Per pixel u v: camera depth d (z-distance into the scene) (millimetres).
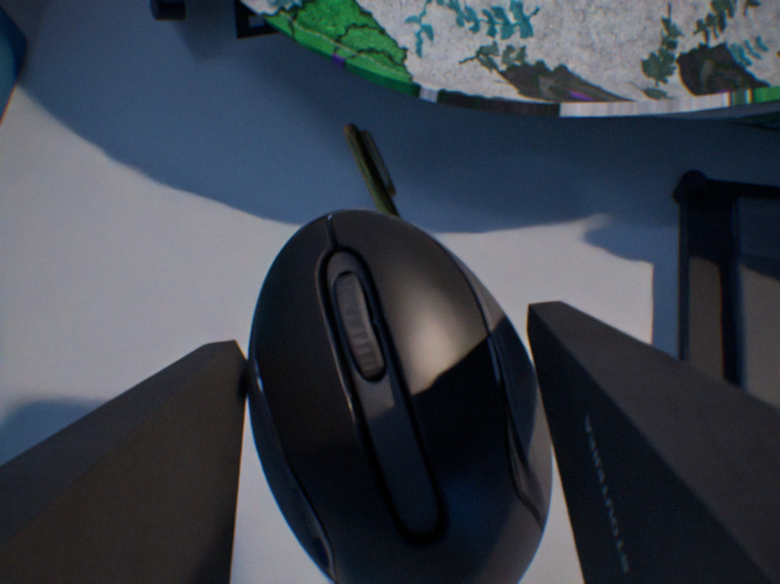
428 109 317
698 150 300
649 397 74
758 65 310
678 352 261
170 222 298
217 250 291
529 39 253
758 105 209
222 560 112
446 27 236
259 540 240
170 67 337
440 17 236
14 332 280
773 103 209
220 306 280
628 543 75
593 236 284
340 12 223
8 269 293
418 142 310
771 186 276
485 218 291
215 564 109
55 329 279
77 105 330
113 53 343
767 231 260
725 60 302
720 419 66
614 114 206
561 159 302
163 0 297
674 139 303
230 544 117
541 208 291
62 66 341
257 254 289
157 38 346
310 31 219
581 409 91
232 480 122
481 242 286
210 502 110
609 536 84
